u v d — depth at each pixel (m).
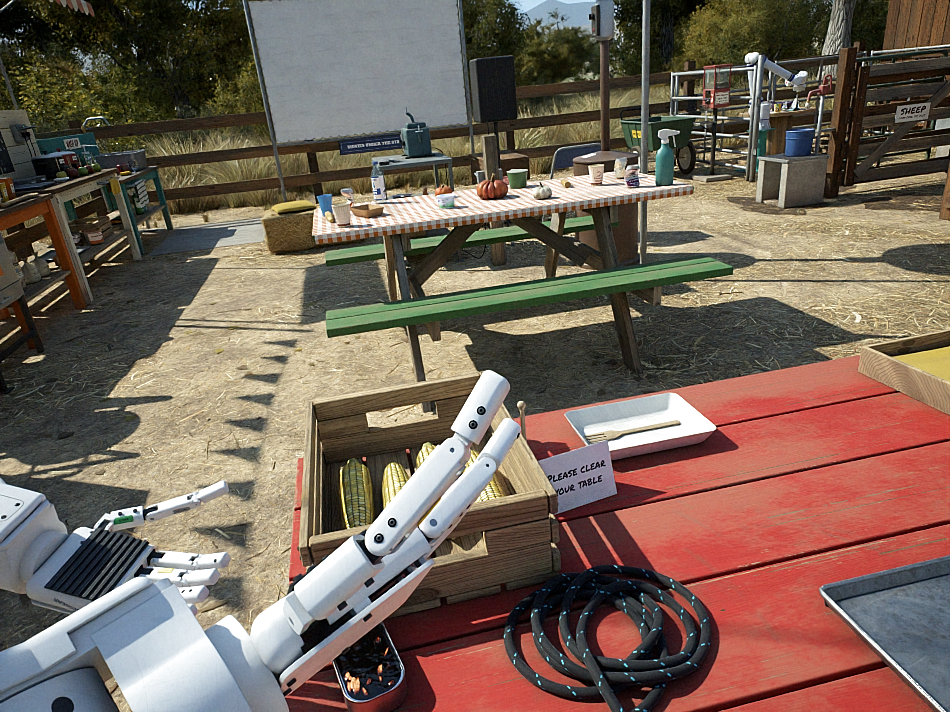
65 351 4.076
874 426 1.017
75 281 4.878
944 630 0.652
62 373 3.724
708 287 4.118
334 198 9.228
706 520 0.843
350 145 8.139
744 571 0.754
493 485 0.858
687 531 0.827
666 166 3.162
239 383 3.362
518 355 3.376
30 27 35.954
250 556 2.066
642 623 0.683
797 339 3.247
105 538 0.669
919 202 5.725
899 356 1.173
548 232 3.450
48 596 0.621
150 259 6.425
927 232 4.825
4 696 0.236
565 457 0.882
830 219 5.465
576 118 8.798
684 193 3.146
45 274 4.699
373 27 7.747
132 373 3.628
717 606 0.710
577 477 0.890
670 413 1.103
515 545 0.734
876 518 0.820
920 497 0.850
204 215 8.230
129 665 0.257
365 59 7.852
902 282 3.878
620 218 4.566
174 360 3.759
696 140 9.136
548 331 3.656
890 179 6.810
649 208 6.587
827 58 9.120
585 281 2.928
